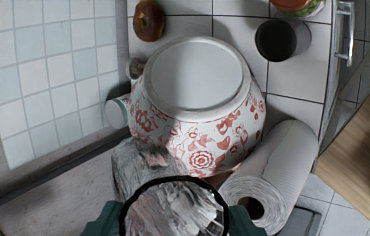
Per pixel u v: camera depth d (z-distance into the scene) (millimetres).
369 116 485
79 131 663
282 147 416
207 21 564
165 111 380
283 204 332
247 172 359
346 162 543
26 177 549
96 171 735
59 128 610
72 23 578
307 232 1256
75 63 613
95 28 637
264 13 489
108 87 717
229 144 414
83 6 590
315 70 468
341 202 1303
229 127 403
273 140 445
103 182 765
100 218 143
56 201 631
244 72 405
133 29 656
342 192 565
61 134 618
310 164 442
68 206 667
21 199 542
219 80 405
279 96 527
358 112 498
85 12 599
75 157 666
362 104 489
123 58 740
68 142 640
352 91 1124
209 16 557
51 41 544
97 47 657
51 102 579
